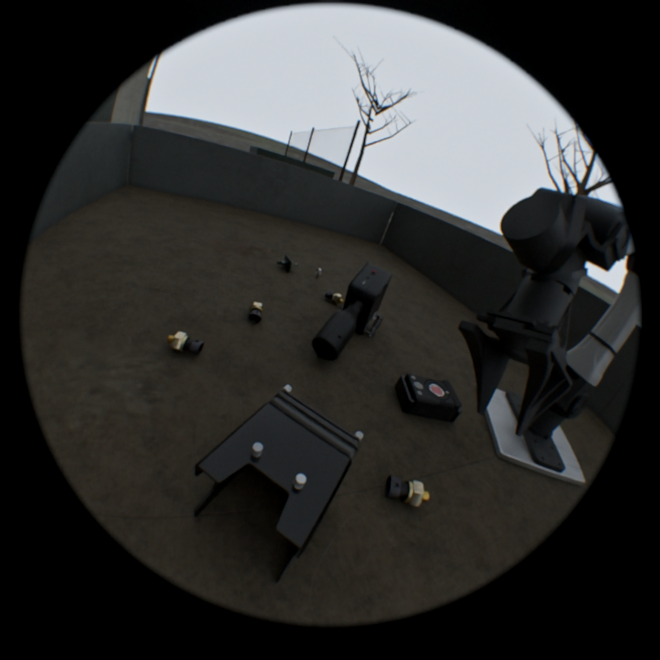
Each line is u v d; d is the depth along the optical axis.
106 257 0.564
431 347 0.692
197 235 0.857
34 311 0.353
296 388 0.419
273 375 0.427
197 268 0.659
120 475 0.232
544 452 0.423
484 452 0.419
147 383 0.336
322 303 0.712
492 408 0.513
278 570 0.212
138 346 0.383
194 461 0.274
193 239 0.817
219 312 0.528
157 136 1.106
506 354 0.318
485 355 0.294
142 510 0.214
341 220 1.612
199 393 0.352
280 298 0.661
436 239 1.331
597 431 0.580
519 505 0.340
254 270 0.758
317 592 0.203
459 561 0.256
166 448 0.274
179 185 1.250
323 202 1.521
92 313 0.404
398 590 0.219
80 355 0.330
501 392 0.578
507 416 0.504
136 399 0.310
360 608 0.197
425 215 1.418
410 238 1.513
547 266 0.245
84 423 0.258
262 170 1.336
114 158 0.948
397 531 0.274
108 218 0.758
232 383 0.386
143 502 0.221
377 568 0.235
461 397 0.538
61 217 0.647
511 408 0.532
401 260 1.528
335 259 1.115
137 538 0.191
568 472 0.405
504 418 0.495
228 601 0.175
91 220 0.708
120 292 0.476
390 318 0.769
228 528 0.230
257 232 1.098
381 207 1.645
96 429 0.259
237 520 0.239
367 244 1.617
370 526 0.271
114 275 0.516
